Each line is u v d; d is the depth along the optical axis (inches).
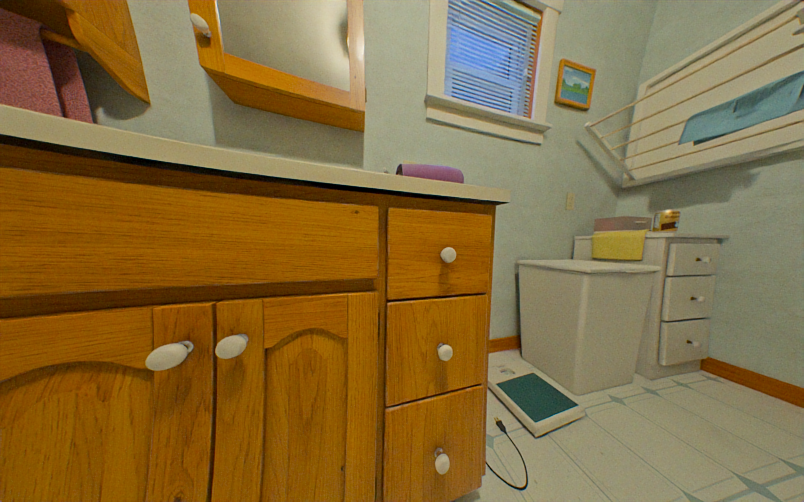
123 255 9.37
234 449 11.24
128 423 10.05
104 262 9.24
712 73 42.30
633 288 33.02
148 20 24.66
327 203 11.69
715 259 38.92
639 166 46.93
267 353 11.58
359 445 13.44
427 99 34.16
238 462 11.35
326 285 12.71
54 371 9.38
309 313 11.82
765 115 31.59
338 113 27.61
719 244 38.94
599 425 27.73
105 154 11.73
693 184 43.07
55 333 9.07
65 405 9.39
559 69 43.12
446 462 14.48
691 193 43.21
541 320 37.01
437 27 34.04
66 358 9.22
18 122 8.22
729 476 24.20
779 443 29.06
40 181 8.68
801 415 34.24
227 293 11.15
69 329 9.15
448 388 15.36
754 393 37.51
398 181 12.48
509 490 20.23
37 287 8.86
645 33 50.27
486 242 15.46
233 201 10.32
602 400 31.99
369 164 32.82
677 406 32.43
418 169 16.15
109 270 9.29
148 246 9.55
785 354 36.39
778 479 24.91
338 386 12.92
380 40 32.04
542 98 42.13
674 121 45.46
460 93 37.70
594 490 20.97
